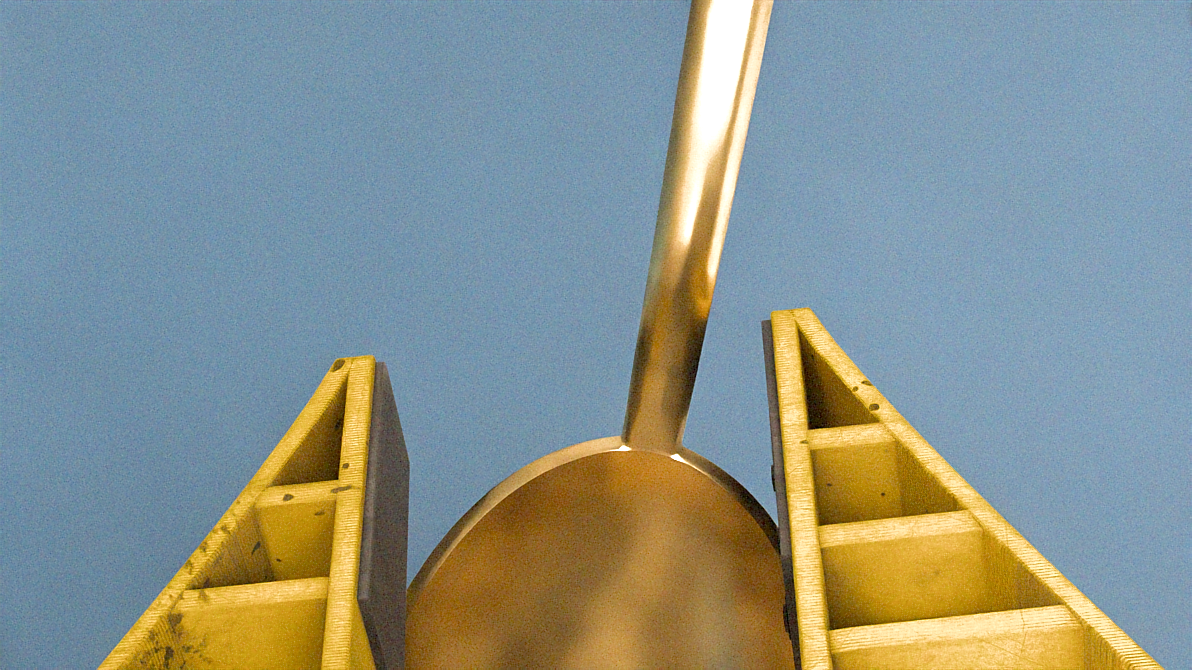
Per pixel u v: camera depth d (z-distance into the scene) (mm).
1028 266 600
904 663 262
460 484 522
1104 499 589
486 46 556
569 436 536
